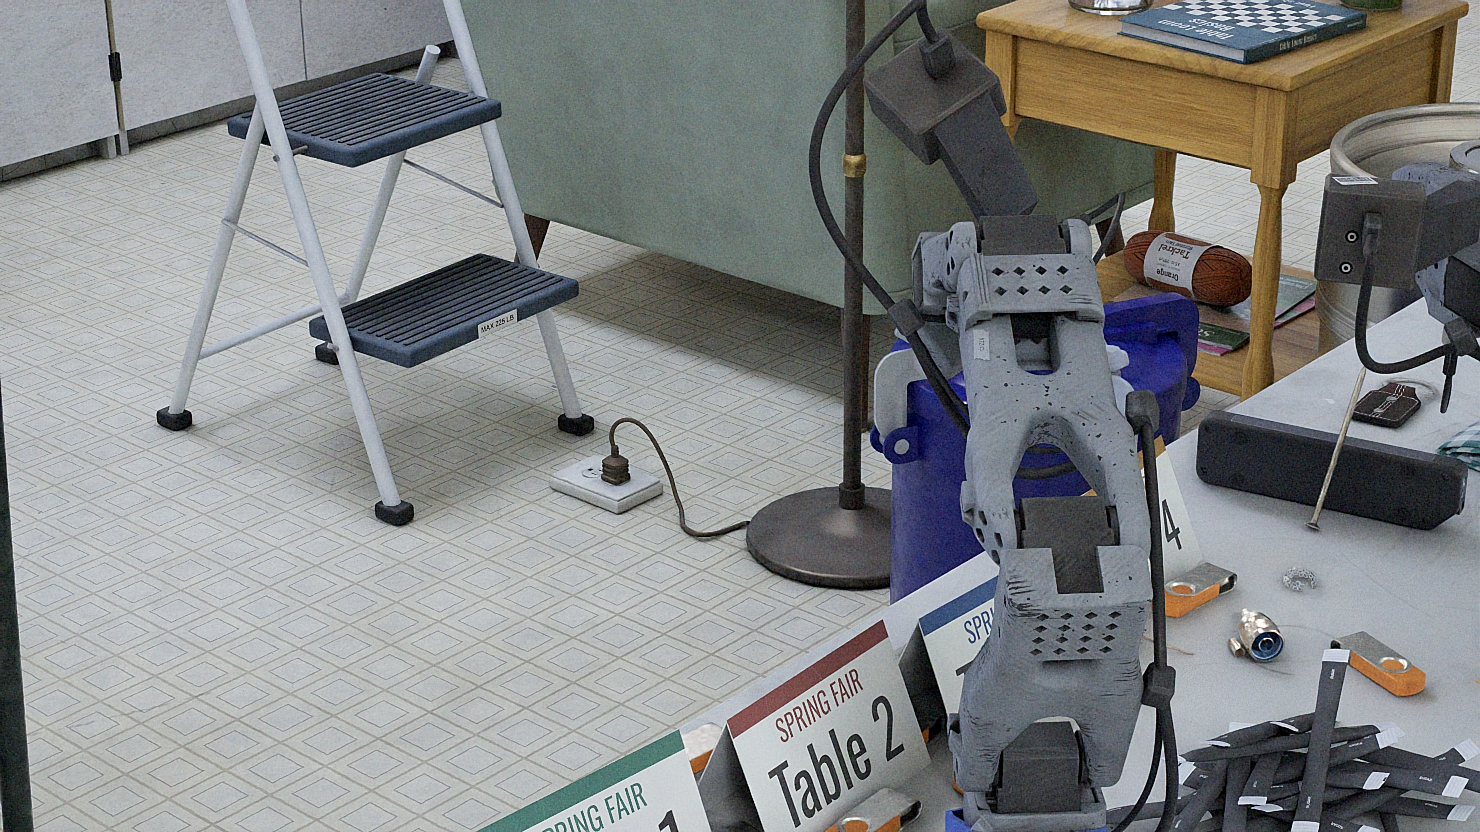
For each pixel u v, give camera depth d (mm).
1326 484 1449
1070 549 875
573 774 2605
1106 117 3073
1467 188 1103
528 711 2724
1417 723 1253
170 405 3415
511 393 3525
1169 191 3521
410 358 3070
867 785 1189
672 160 3428
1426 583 1390
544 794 2570
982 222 969
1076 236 966
